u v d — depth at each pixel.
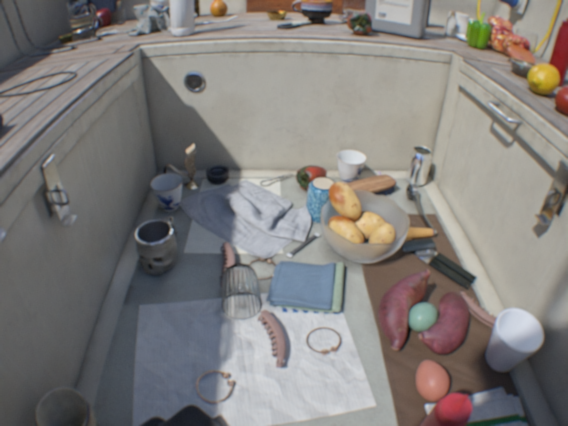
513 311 0.640
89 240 0.720
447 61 1.013
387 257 0.902
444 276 0.849
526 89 0.737
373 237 0.827
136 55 0.948
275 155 1.201
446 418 0.411
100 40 1.089
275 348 0.699
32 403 0.452
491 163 0.836
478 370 0.640
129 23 1.364
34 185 0.489
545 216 0.603
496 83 0.765
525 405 0.565
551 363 0.572
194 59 1.009
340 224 0.886
